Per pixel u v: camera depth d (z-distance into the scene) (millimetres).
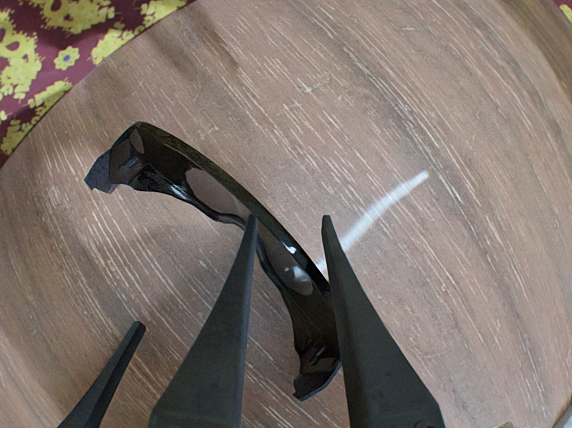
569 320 204
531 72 231
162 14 211
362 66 218
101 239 197
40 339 184
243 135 208
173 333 193
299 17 221
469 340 199
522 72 230
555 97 230
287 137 209
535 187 215
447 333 199
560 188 217
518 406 192
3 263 189
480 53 228
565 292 207
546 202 215
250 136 208
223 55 215
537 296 205
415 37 224
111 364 114
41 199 197
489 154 216
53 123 204
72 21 148
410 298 201
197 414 58
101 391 104
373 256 203
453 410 192
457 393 194
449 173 212
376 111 214
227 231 201
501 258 207
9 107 159
